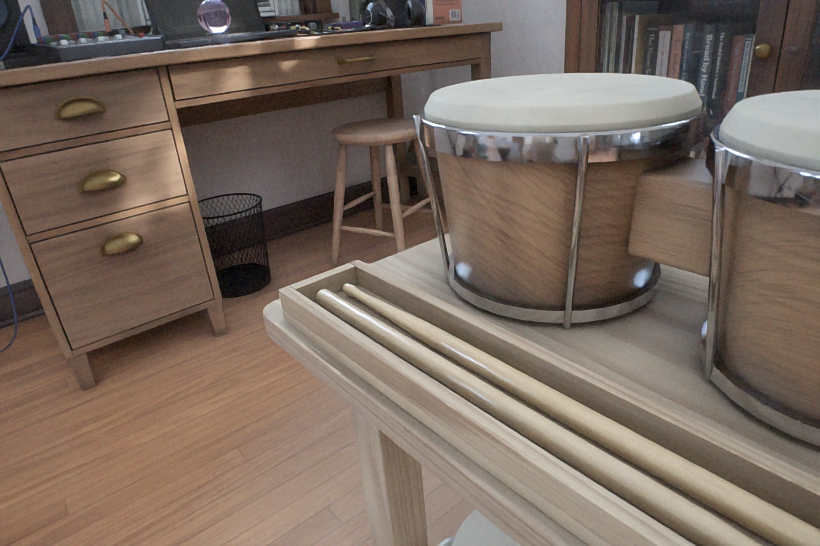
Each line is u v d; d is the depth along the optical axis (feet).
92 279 3.958
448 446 0.946
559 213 1.136
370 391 1.106
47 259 3.719
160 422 3.776
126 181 3.908
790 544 0.651
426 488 3.082
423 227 7.028
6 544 2.862
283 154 6.837
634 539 0.667
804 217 0.756
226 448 3.494
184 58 3.843
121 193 3.916
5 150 3.372
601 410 0.939
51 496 3.180
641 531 0.657
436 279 1.564
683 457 0.789
